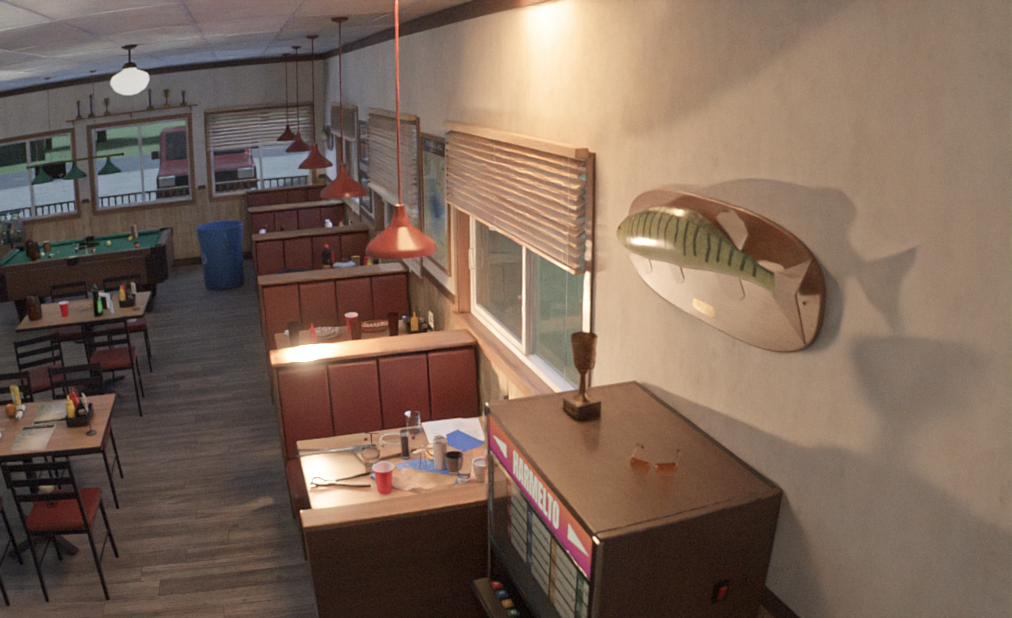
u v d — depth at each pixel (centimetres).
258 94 1049.8
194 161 1046.3
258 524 445.6
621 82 258.7
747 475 204.1
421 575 283.8
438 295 535.2
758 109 190.1
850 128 158.5
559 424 238.5
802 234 180.5
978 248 127.6
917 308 145.8
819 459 181.3
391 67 614.0
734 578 198.3
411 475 354.8
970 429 133.0
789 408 192.1
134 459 516.6
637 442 225.7
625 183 265.7
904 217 146.5
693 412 238.8
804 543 188.2
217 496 474.6
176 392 636.5
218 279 947.7
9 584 359.0
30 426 389.3
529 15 328.3
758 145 192.5
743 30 190.0
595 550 179.5
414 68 539.1
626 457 217.0
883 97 146.7
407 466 363.4
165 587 377.8
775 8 175.7
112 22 337.9
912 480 149.8
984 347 128.4
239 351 736.0
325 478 351.4
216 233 927.2
